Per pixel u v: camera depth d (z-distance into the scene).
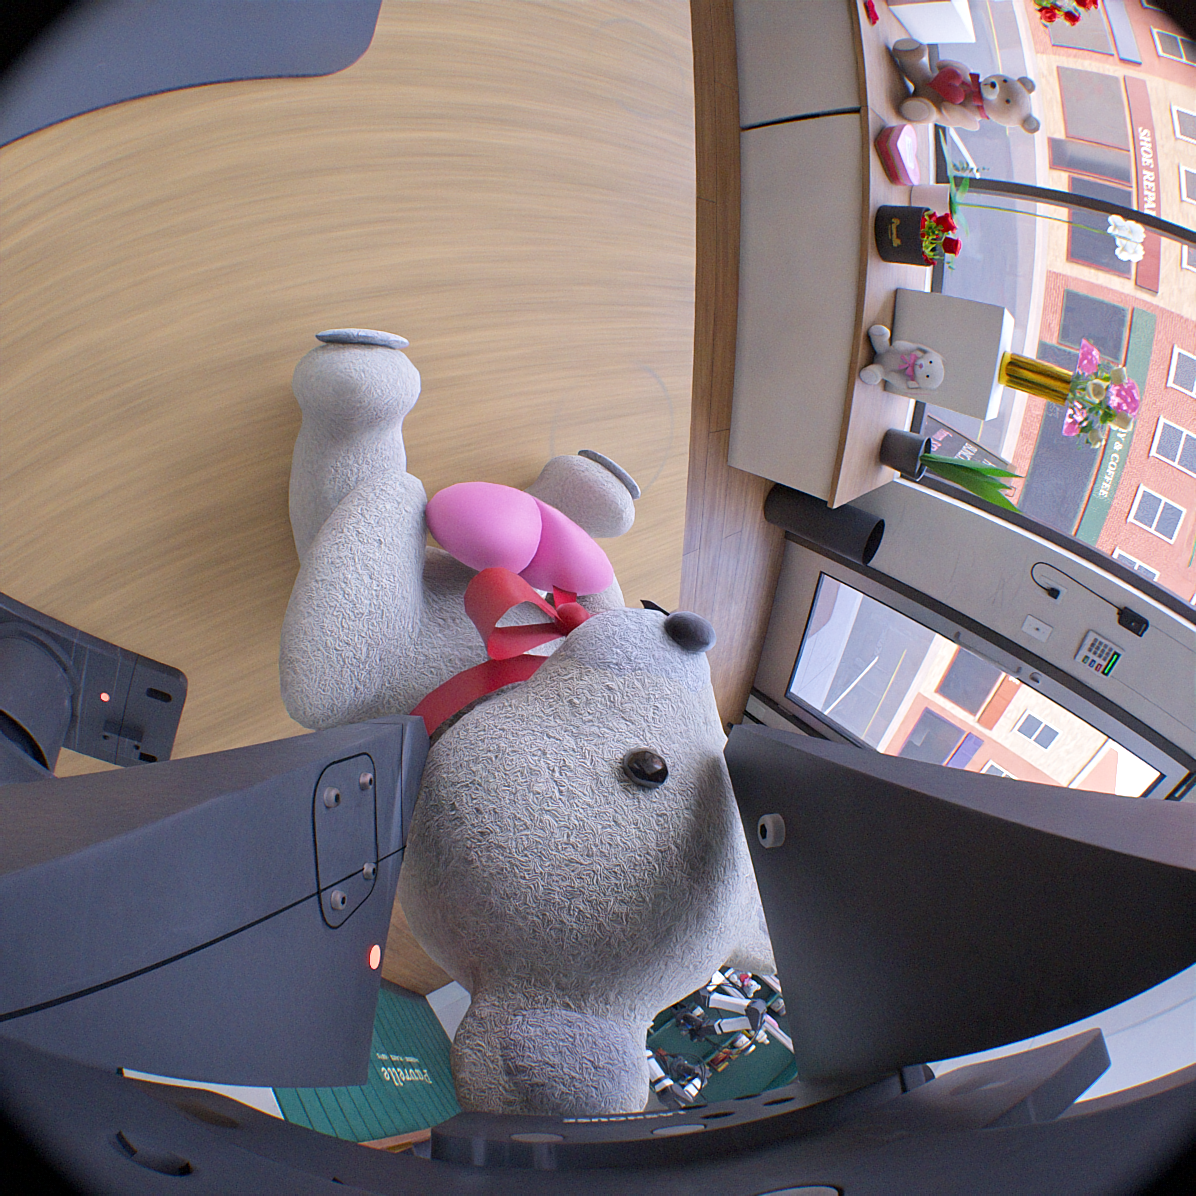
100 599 0.132
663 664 0.101
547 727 0.091
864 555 1.678
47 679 0.101
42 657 0.102
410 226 0.158
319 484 0.151
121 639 0.145
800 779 0.066
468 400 0.221
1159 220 0.363
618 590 0.201
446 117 0.133
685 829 0.079
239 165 0.094
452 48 0.109
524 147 0.163
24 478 0.086
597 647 0.101
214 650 0.184
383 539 0.119
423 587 0.150
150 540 0.143
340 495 0.155
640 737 0.091
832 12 0.464
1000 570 1.292
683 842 0.078
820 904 0.054
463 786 0.082
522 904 0.067
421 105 0.123
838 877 0.051
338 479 0.152
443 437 0.222
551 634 0.133
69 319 0.076
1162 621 0.784
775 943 0.064
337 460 0.150
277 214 0.118
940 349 0.990
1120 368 0.611
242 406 0.151
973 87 0.468
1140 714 0.886
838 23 0.482
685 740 0.096
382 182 0.138
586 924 0.066
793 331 1.157
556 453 0.270
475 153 0.152
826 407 1.182
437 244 0.170
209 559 0.168
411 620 0.133
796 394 1.244
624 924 0.068
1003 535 1.246
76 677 0.122
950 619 1.509
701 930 0.073
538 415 0.251
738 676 2.455
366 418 0.141
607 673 0.097
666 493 0.346
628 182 0.204
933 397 1.072
